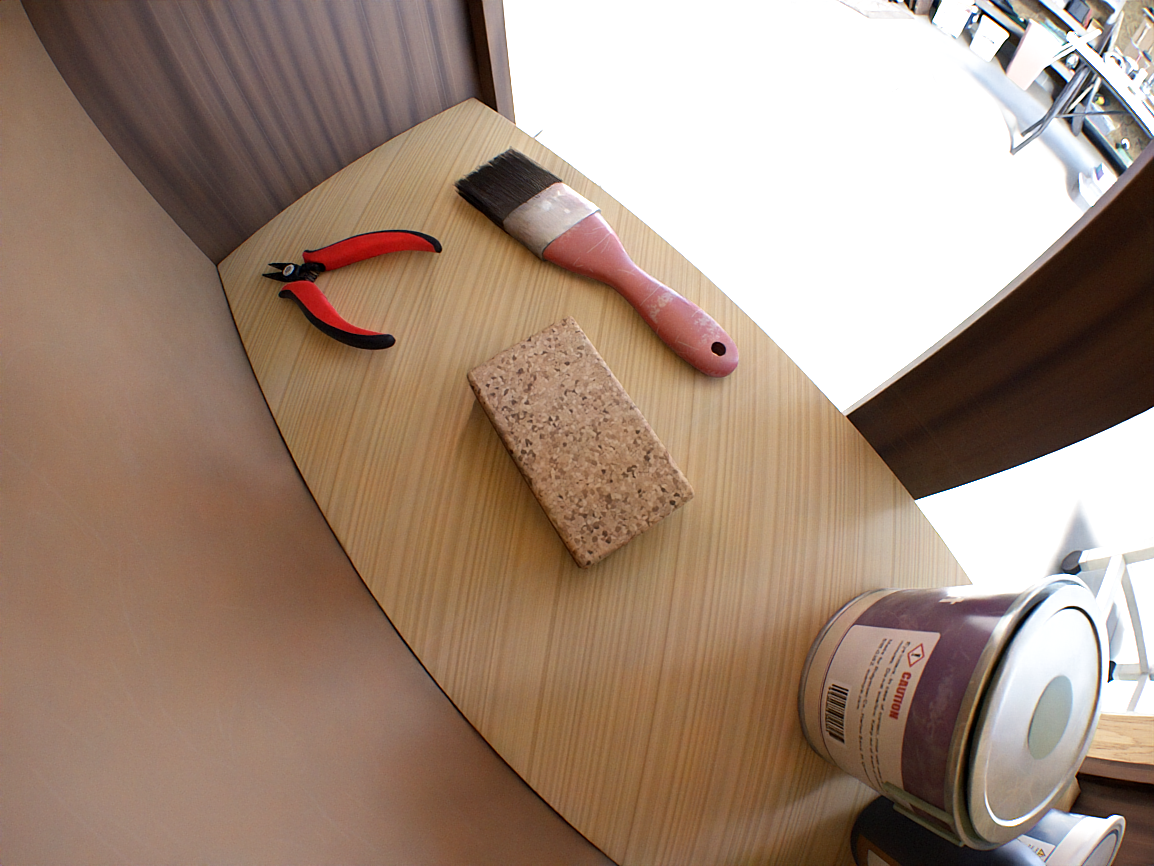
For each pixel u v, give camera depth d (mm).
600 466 205
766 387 251
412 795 111
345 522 221
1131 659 565
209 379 178
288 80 208
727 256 876
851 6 1573
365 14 205
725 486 233
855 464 238
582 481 203
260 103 206
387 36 232
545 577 217
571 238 262
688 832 174
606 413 213
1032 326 121
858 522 228
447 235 280
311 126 253
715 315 265
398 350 253
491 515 225
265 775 68
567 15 1249
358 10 198
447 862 93
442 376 248
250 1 138
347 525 221
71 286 82
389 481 229
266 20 158
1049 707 82
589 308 263
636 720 195
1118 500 728
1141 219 55
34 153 54
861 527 227
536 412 212
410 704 161
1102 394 101
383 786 103
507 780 173
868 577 218
